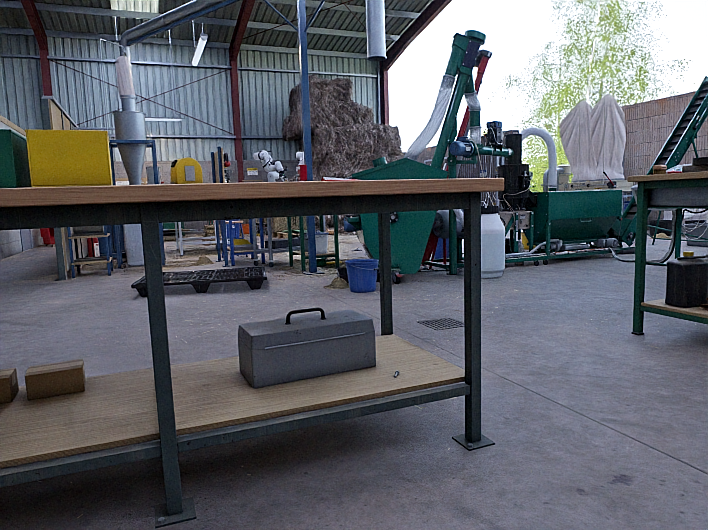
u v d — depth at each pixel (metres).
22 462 1.223
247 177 15.222
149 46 14.137
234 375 1.769
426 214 4.918
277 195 1.295
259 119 15.469
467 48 4.983
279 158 15.835
